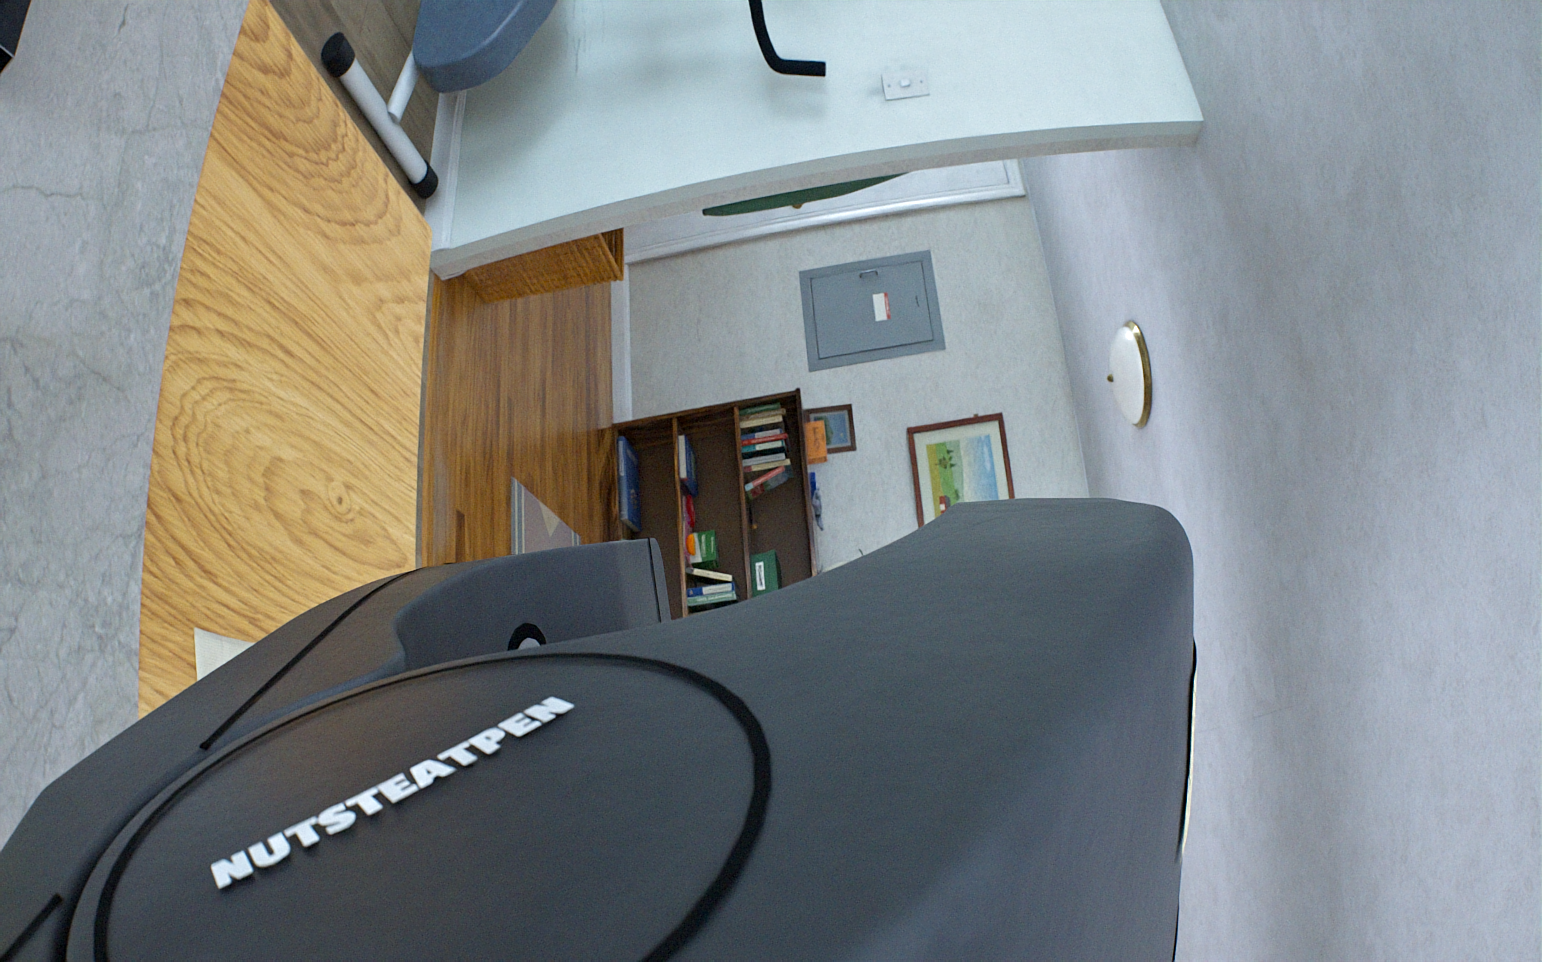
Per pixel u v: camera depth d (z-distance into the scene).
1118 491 3.012
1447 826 0.961
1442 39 0.811
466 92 2.138
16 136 0.185
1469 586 0.935
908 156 1.938
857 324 3.757
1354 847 1.308
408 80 1.747
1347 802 1.356
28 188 0.197
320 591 0.425
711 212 2.086
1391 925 1.115
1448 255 0.923
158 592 0.284
